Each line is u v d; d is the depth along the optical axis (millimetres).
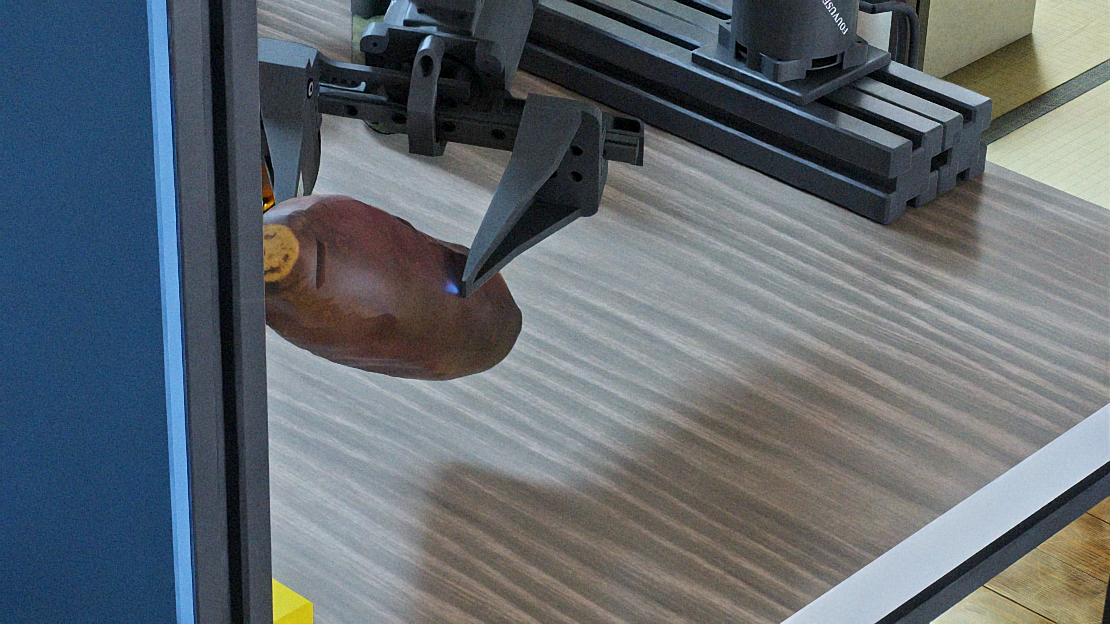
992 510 1124
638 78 1386
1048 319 1227
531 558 1058
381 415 1143
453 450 1122
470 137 1091
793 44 1318
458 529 1074
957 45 3121
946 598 1145
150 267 718
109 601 794
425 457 1117
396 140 1360
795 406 1159
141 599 781
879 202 1294
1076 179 2916
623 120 1086
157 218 708
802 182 1324
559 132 1054
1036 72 3142
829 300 1236
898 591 1089
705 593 1042
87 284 742
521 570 1052
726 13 1408
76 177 727
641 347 1196
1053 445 1143
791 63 1320
